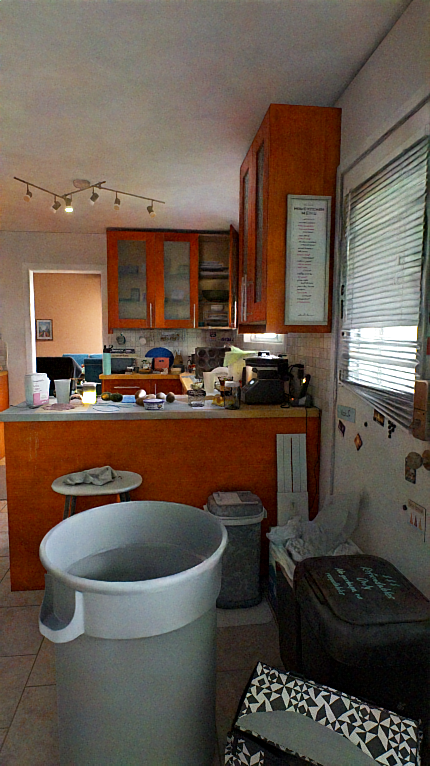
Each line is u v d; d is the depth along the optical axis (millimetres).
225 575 2069
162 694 1123
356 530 1900
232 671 1697
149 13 1521
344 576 1257
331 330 2122
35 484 2175
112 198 3554
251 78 1899
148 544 1563
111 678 1097
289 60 1775
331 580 1235
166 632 1098
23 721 1472
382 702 1086
